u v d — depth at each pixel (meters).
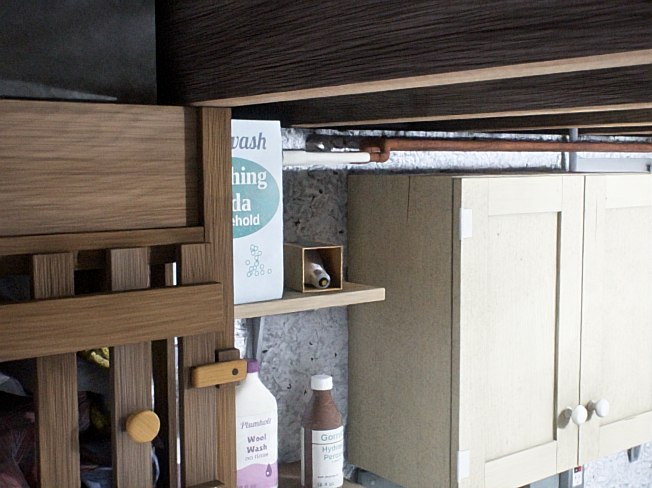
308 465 1.354
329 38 0.702
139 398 0.852
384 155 1.436
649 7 0.477
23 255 0.787
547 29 0.531
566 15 0.520
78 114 0.819
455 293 1.346
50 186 0.808
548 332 1.489
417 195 1.397
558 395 1.506
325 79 0.710
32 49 0.823
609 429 1.609
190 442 0.890
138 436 0.823
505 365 1.426
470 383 1.365
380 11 0.652
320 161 1.360
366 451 1.543
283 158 1.314
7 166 0.782
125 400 0.843
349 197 1.537
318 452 1.344
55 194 0.811
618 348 1.621
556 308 1.496
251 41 0.794
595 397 1.574
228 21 0.823
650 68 0.920
